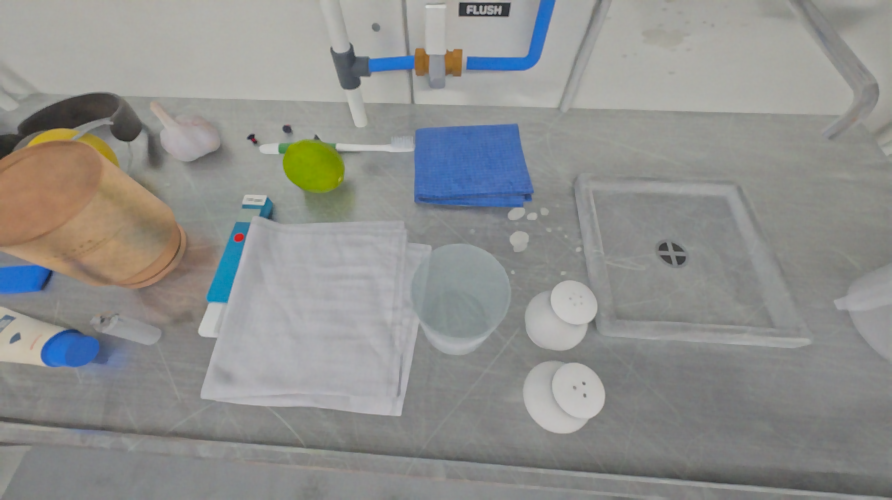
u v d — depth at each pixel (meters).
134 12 0.385
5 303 0.342
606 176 0.370
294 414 0.288
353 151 0.426
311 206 0.388
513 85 0.433
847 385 0.287
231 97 0.481
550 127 0.437
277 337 0.314
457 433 0.278
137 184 0.308
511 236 0.363
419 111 0.457
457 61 0.367
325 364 0.302
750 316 0.313
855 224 0.360
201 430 0.284
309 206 0.388
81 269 0.281
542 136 0.430
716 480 0.259
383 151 0.425
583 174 0.374
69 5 0.384
